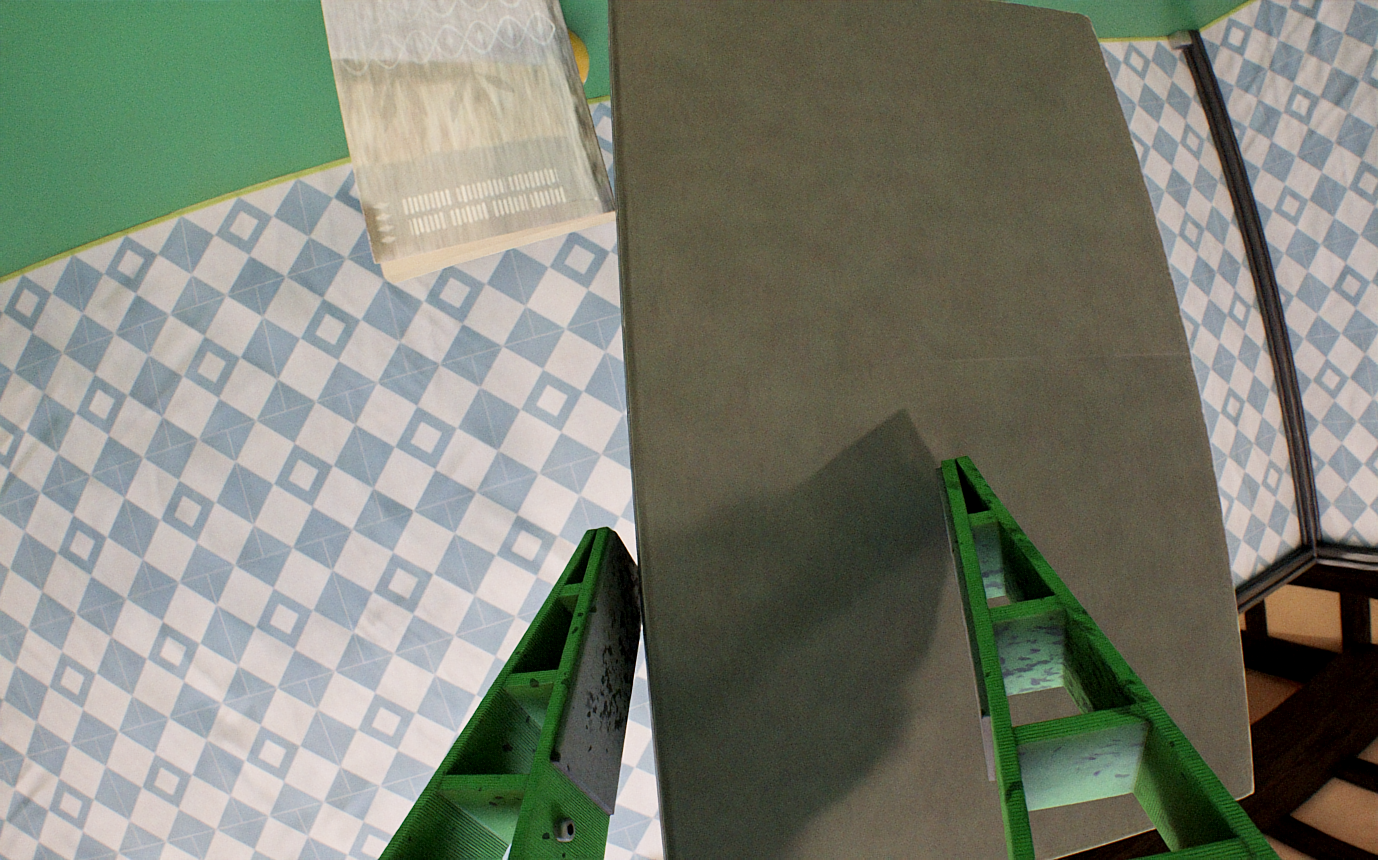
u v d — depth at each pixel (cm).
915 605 11.2
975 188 13.0
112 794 47.0
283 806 50.4
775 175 12.5
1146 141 70.1
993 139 13.3
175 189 45.9
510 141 30.7
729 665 10.7
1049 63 14.0
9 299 45.7
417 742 53.1
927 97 13.3
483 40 30.4
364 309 52.8
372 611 52.6
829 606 11.0
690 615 10.8
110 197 42.7
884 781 10.5
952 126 13.2
